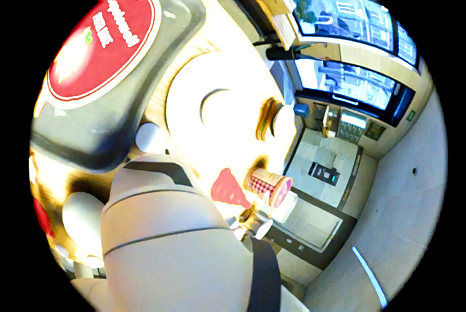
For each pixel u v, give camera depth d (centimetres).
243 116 21.2
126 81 10.0
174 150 19.1
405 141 91.5
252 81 23.0
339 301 60.6
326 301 88.2
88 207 6.7
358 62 85.0
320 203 303.6
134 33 5.1
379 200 152.3
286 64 188.4
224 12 13.4
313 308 96.6
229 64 18.3
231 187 27.7
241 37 18.6
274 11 66.8
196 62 14.3
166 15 8.2
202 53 15.7
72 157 6.2
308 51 124.7
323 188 275.2
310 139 327.2
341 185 249.0
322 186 276.5
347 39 72.7
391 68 46.2
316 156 306.1
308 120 310.3
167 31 10.1
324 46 96.7
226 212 36.0
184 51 13.7
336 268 165.6
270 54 143.0
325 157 291.5
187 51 14.0
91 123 8.2
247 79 22.2
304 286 224.0
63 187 5.3
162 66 11.3
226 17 14.3
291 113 32.1
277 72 180.0
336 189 253.8
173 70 14.1
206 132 21.7
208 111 17.5
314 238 286.8
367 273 60.7
